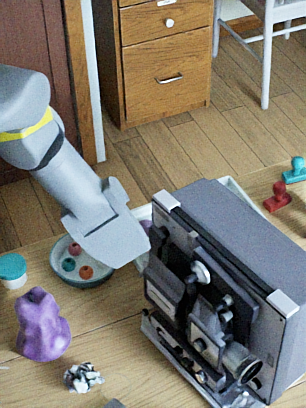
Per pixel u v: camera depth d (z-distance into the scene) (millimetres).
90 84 2386
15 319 1199
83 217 926
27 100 784
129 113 2702
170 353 1126
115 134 2760
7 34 2151
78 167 896
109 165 2627
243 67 3086
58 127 878
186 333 1166
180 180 2559
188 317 1014
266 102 2839
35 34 2193
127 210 939
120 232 947
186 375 1099
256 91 2953
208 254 989
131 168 2612
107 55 2623
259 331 977
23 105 781
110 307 1215
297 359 1024
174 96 2741
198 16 2532
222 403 1070
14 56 2213
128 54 2515
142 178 2571
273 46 3210
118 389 1097
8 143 840
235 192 1406
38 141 846
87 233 944
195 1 2483
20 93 776
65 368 1127
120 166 2621
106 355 1144
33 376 1116
